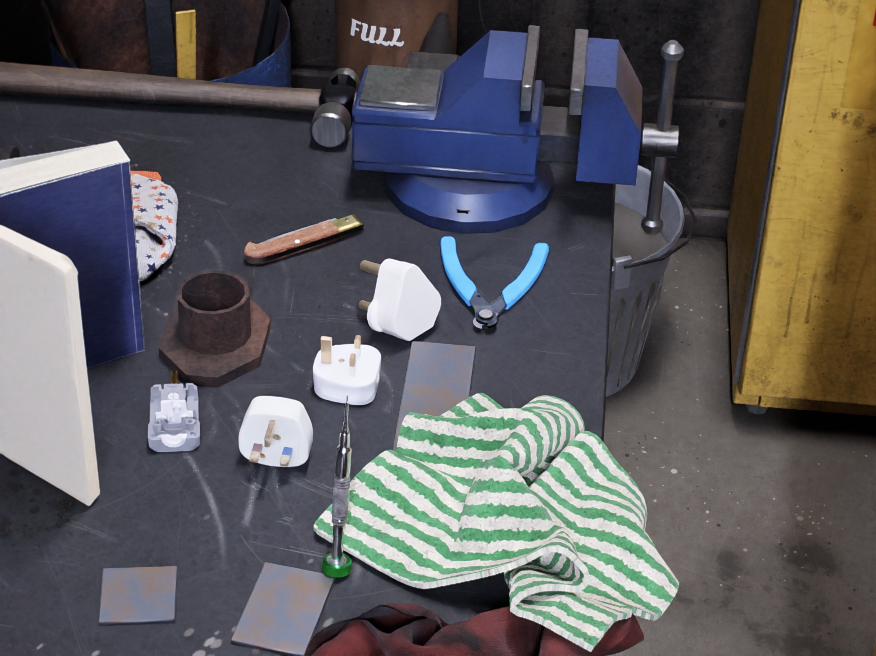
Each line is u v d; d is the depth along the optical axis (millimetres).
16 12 2707
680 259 3108
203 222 1663
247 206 1684
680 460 2728
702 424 2790
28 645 1277
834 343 2646
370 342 1540
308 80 3037
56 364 1313
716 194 3093
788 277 2586
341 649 1251
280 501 1393
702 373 2882
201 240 1642
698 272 3082
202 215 1671
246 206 1684
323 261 1623
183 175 1719
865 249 2546
